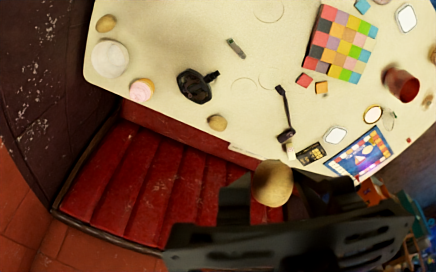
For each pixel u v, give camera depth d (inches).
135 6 12.85
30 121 12.27
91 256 21.83
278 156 23.73
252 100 18.58
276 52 14.94
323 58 13.95
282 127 20.49
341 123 19.13
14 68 8.07
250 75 16.76
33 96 11.54
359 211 3.37
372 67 14.00
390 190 78.17
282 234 2.80
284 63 15.53
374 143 18.89
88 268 20.24
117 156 31.43
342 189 4.14
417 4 8.14
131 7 12.90
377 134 19.09
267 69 16.15
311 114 18.87
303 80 16.02
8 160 10.29
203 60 16.18
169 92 18.78
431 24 8.71
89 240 23.44
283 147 22.56
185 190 33.26
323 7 11.01
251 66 16.14
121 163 31.03
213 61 16.17
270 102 18.50
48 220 20.50
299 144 21.98
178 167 36.91
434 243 70.22
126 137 35.15
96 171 27.26
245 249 2.96
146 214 26.75
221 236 3.63
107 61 16.24
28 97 10.91
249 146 22.96
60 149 20.08
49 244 19.23
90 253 22.08
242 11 12.85
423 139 51.34
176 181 34.20
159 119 36.29
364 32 11.46
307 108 18.43
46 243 19.03
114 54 15.92
